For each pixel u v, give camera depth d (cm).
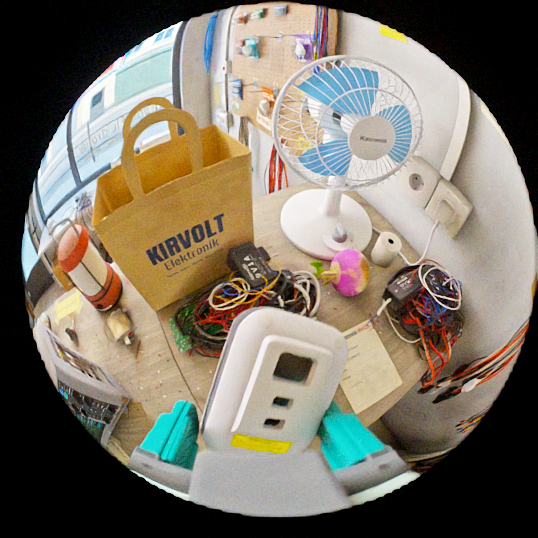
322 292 44.0
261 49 56.3
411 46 16.3
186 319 37.7
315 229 49.1
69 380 11.6
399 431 84.3
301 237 49.0
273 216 54.5
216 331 35.9
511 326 23.4
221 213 33.3
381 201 56.2
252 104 84.1
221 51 82.1
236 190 31.8
